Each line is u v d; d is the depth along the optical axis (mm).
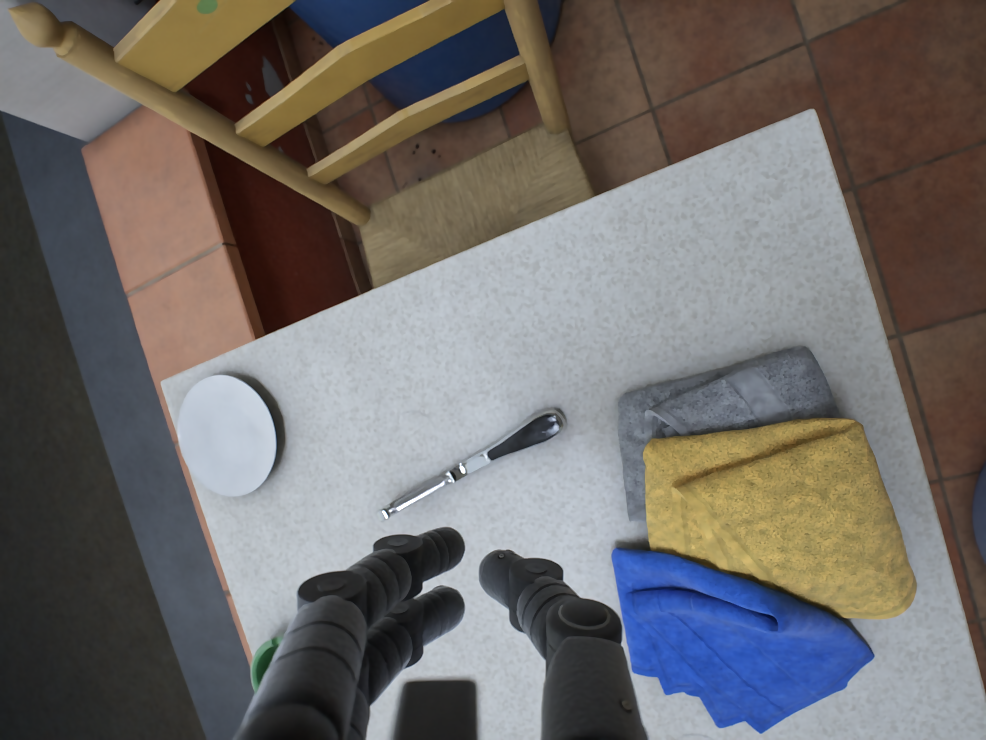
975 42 853
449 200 716
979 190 878
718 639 374
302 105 486
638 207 372
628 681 137
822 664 357
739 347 363
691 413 333
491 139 1127
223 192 835
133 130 803
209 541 855
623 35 1022
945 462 943
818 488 297
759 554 321
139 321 845
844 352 343
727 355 366
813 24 923
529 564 206
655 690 411
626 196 373
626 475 385
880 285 942
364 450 465
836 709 371
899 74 893
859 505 296
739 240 355
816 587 322
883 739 363
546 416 395
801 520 307
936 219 903
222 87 915
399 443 454
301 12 816
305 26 1228
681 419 337
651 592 383
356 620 145
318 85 465
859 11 899
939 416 937
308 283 1000
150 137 794
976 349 908
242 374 497
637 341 383
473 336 421
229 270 777
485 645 452
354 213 718
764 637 361
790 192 342
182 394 523
